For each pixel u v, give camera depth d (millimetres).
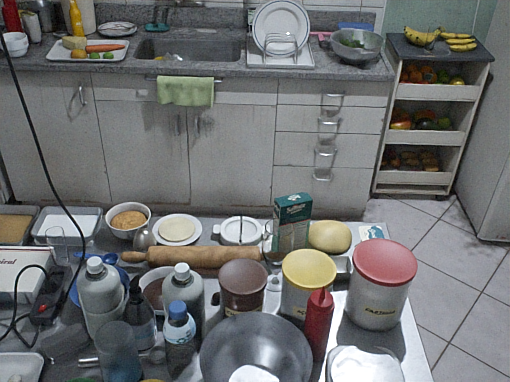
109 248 1376
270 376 1081
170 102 2333
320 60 2378
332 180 2642
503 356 2169
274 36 2286
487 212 2617
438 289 2460
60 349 1096
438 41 2618
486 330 2275
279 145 2518
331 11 2631
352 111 2405
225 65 2301
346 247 1386
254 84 2326
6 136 2498
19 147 2535
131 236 1368
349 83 2320
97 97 2370
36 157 2570
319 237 1379
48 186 2677
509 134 2418
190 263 1288
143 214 1430
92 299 1020
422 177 2890
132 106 2397
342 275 1273
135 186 2673
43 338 1143
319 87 2333
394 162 2999
